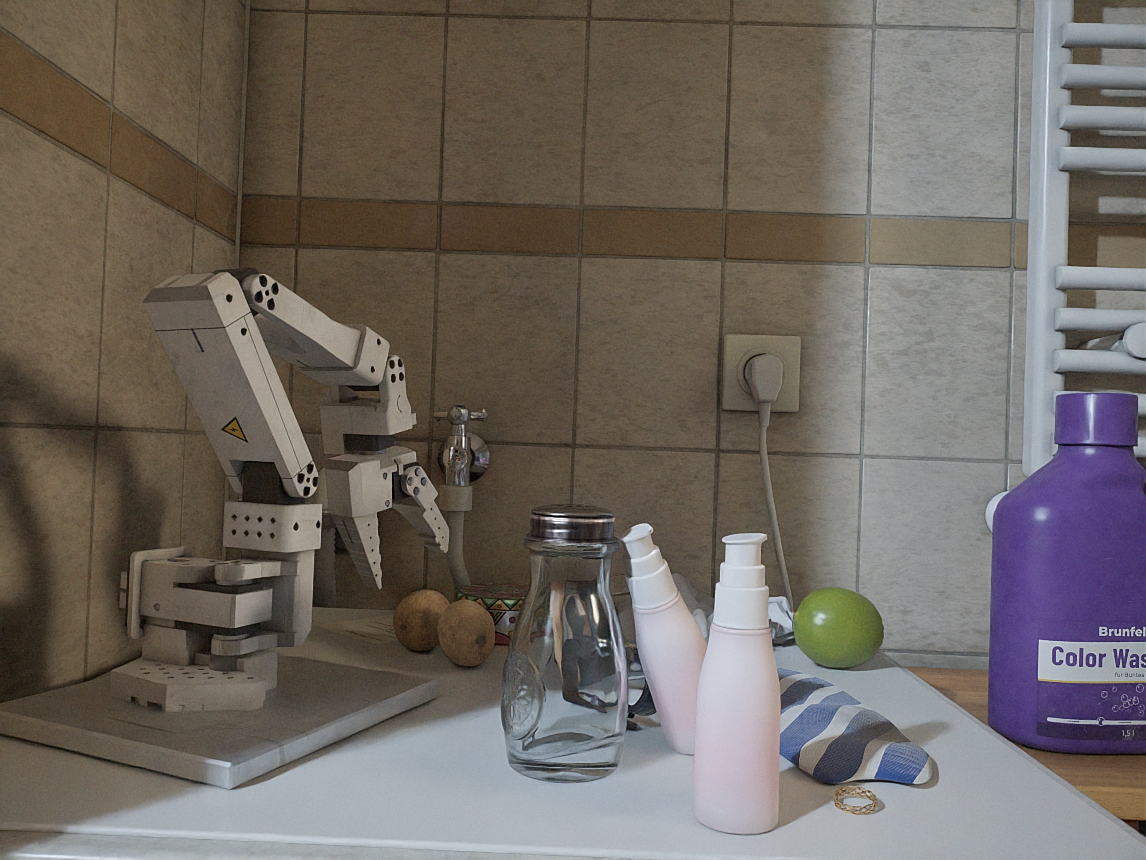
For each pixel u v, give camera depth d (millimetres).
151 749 433
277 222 959
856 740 489
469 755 473
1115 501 671
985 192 944
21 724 470
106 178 704
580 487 946
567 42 957
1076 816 420
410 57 959
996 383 940
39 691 641
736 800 385
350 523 631
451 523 893
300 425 954
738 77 952
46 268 632
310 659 615
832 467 941
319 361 591
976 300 942
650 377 947
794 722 514
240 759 420
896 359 942
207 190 884
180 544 855
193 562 543
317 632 760
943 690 838
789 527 941
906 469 940
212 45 884
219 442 542
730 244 948
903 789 447
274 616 550
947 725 558
